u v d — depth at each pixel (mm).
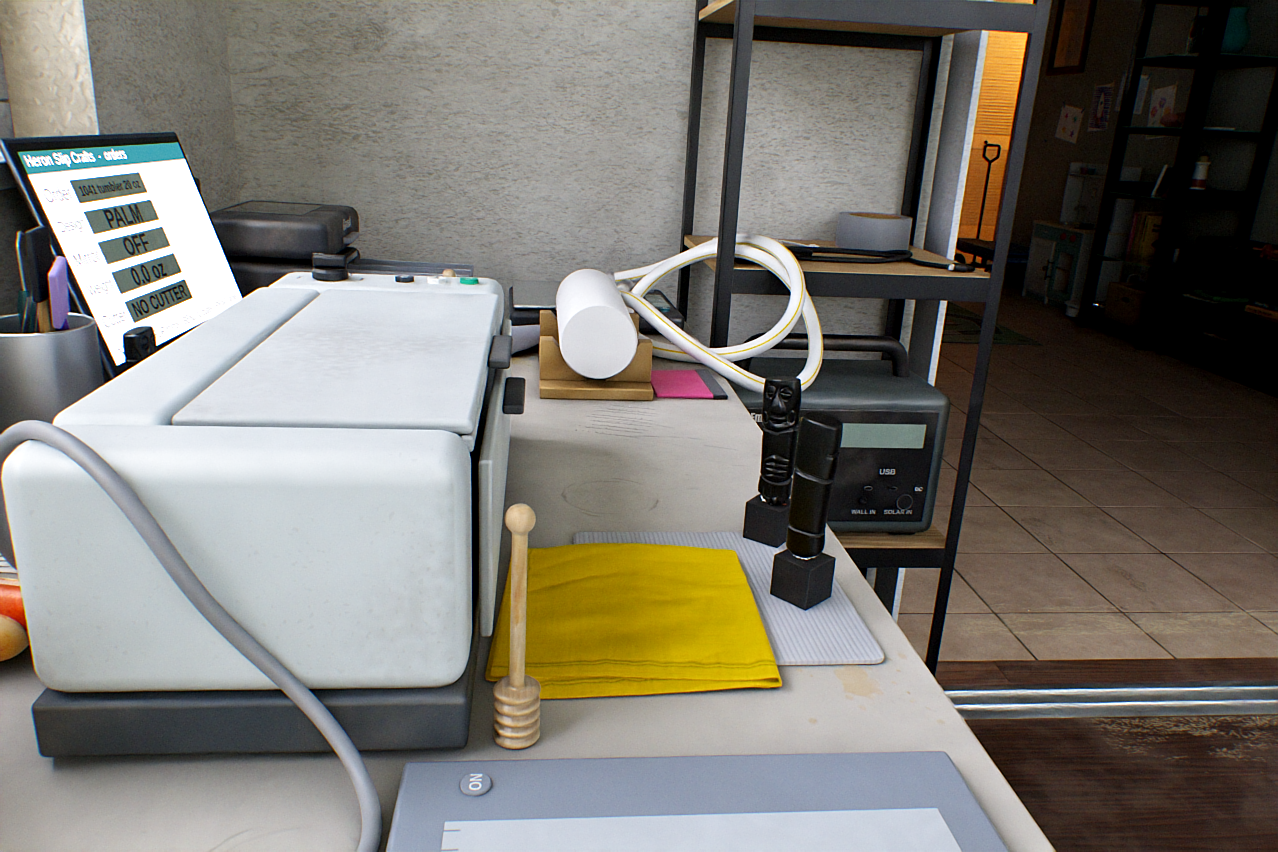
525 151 1430
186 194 1000
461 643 383
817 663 477
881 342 1331
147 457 346
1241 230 4697
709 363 1004
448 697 387
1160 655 1960
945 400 1271
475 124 1411
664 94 1424
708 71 1419
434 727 389
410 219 1446
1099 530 2575
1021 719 1719
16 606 429
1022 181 6961
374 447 360
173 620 362
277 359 475
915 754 399
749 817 358
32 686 428
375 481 353
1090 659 1931
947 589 1339
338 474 351
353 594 366
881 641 504
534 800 361
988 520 2603
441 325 568
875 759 395
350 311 593
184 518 349
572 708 433
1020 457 3132
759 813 360
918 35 1399
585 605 509
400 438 372
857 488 1294
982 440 3286
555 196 1456
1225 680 1880
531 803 359
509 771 376
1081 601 2173
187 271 958
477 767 377
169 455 347
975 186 8714
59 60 931
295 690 369
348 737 373
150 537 338
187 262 963
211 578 358
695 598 523
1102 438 3378
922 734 428
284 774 381
